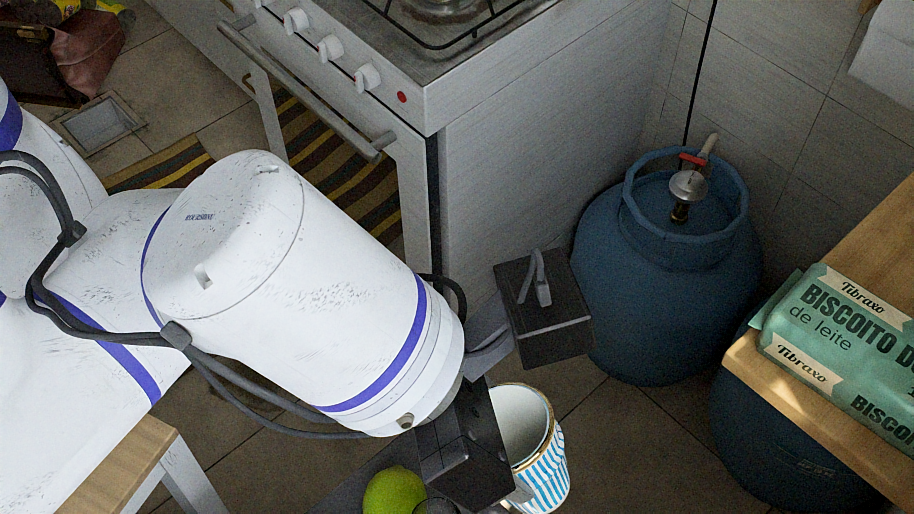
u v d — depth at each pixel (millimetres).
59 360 477
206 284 418
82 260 514
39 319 486
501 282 539
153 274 444
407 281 496
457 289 596
